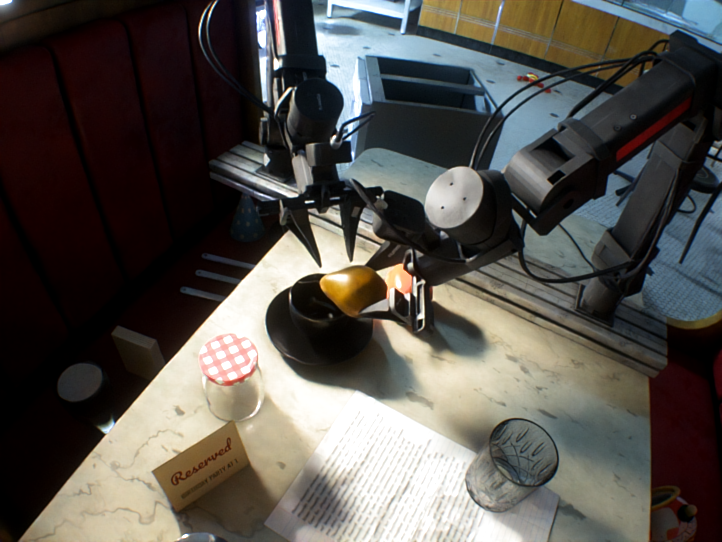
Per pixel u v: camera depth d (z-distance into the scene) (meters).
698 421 0.939
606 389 0.642
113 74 0.786
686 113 0.406
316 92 0.522
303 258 0.775
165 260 1.248
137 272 1.033
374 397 0.593
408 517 0.480
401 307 0.475
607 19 3.861
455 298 0.748
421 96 2.285
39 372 0.924
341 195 0.581
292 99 0.521
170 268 1.110
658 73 0.402
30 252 0.750
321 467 0.513
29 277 0.748
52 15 0.665
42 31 0.661
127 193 0.928
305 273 0.749
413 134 1.794
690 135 0.456
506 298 0.726
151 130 0.939
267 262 0.757
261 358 0.616
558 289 0.739
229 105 1.164
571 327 0.693
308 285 0.650
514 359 0.667
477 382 0.629
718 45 3.514
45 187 0.728
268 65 0.730
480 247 0.423
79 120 0.753
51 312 0.818
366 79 1.926
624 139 0.395
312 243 0.561
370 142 1.815
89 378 0.676
